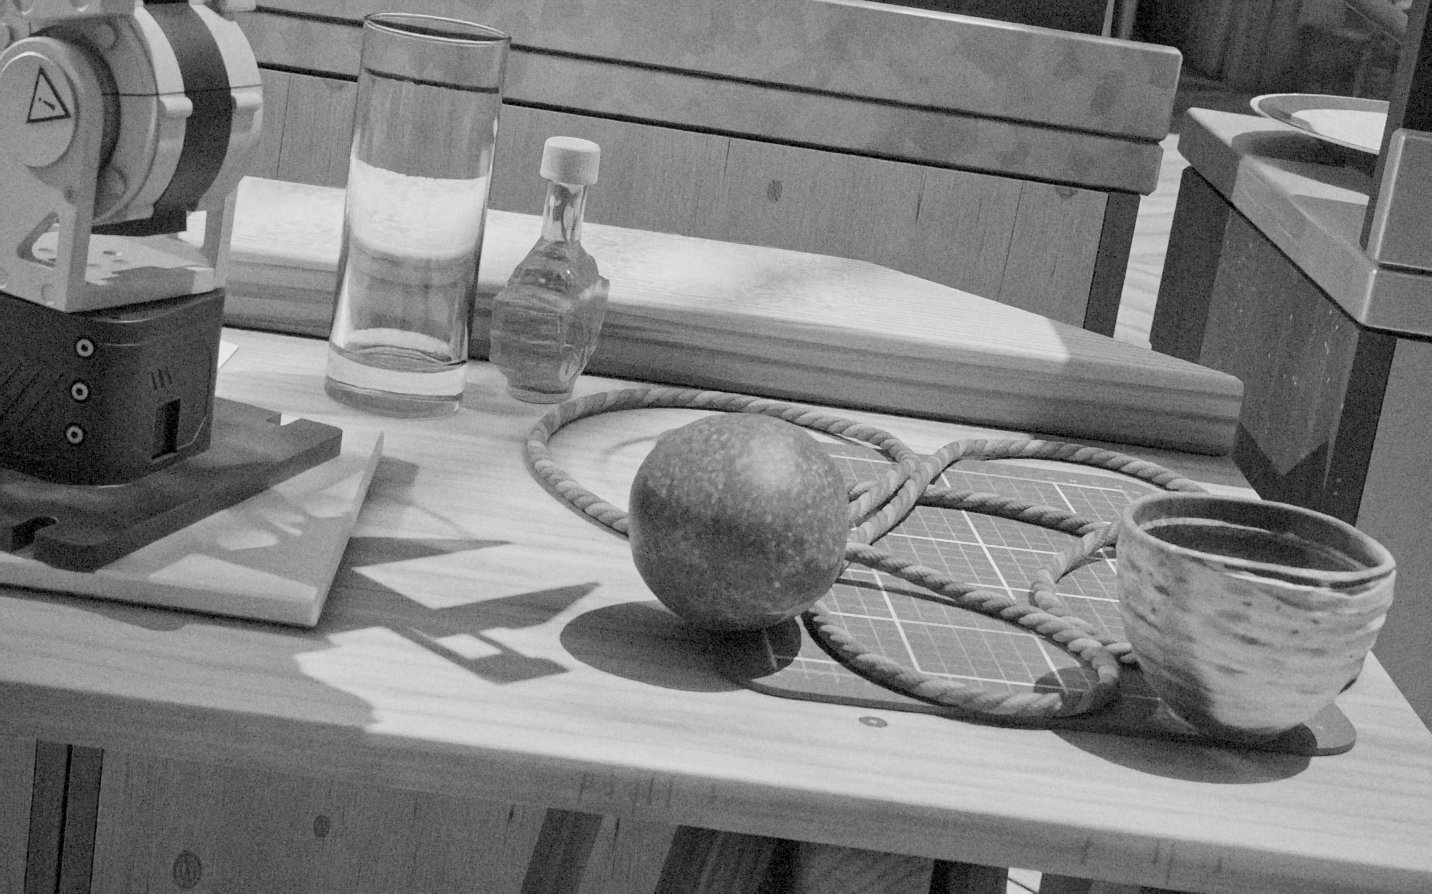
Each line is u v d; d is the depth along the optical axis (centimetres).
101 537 87.0
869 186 149.2
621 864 160.3
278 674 83.5
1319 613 85.5
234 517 93.6
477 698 84.0
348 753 80.7
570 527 101.6
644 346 122.9
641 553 88.5
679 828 93.6
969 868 85.5
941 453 114.5
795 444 88.1
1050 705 88.5
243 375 114.6
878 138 148.5
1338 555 91.9
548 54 147.1
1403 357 123.5
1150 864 82.2
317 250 121.7
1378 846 83.5
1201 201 157.3
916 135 148.5
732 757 82.6
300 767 80.8
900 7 147.4
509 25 146.4
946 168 149.3
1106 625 99.0
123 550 88.1
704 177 148.9
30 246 90.9
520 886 160.6
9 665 81.0
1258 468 136.9
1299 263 134.5
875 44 147.0
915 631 95.2
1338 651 86.5
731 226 149.7
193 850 159.6
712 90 147.6
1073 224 150.0
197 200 92.4
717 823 81.6
